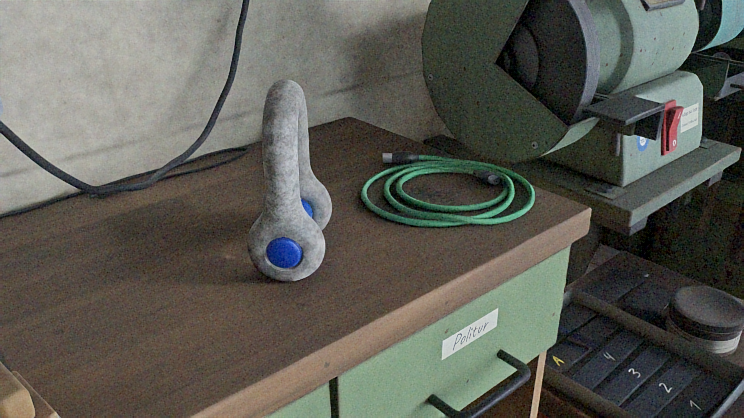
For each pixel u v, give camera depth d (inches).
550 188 31.03
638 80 30.65
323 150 29.58
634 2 28.60
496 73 27.05
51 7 22.96
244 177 26.95
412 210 23.39
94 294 19.27
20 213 24.20
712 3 35.32
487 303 21.74
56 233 22.74
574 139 27.09
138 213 24.08
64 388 15.60
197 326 17.82
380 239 22.10
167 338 17.35
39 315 18.33
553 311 25.22
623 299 39.80
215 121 26.75
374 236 22.29
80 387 15.64
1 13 21.97
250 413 15.88
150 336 17.44
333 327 17.73
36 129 24.06
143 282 19.84
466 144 29.64
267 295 19.15
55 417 14.00
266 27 29.02
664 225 55.74
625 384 32.43
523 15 26.08
